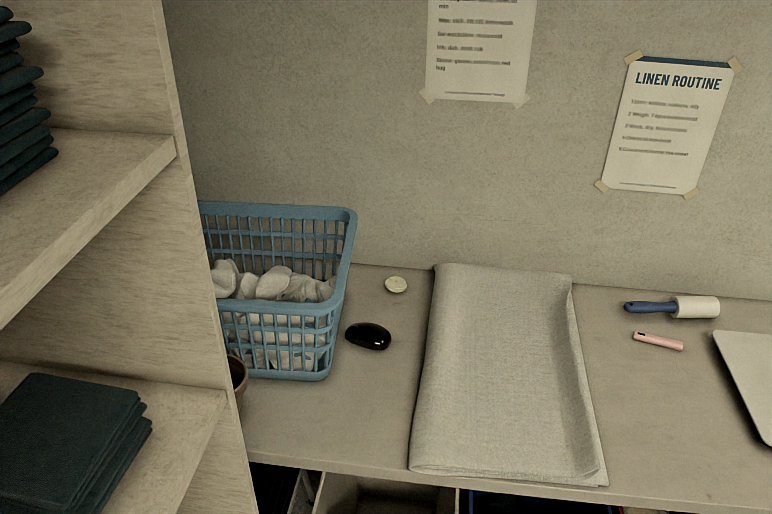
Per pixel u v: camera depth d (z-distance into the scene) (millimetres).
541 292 1369
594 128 1214
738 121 1164
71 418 598
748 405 1077
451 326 1230
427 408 1065
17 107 450
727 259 1349
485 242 1410
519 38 1131
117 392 632
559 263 1417
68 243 404
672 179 1252
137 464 651
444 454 980
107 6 484
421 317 1320
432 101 1227
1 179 432
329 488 1427
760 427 1033
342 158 1331
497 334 1247
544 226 1364
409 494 1885
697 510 948
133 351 730
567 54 1136
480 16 1117
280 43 1198
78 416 601
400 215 1398
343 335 1264
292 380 1151
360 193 1377
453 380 1125
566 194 1309
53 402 615
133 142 530
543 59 1148
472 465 968
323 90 1244
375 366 1188
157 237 620
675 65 1117
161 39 500
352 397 1117
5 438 572
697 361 1215
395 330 1281
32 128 469
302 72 1227
